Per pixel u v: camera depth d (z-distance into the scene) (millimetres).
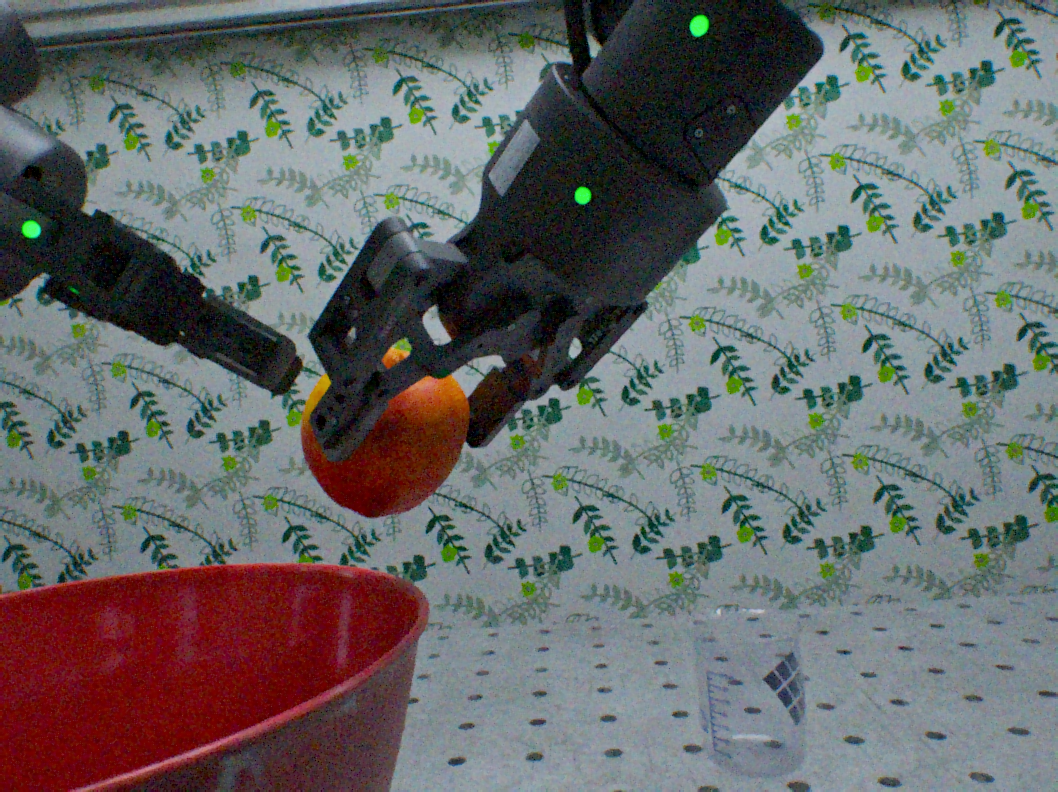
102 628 410
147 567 804
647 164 229
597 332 339
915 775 437
